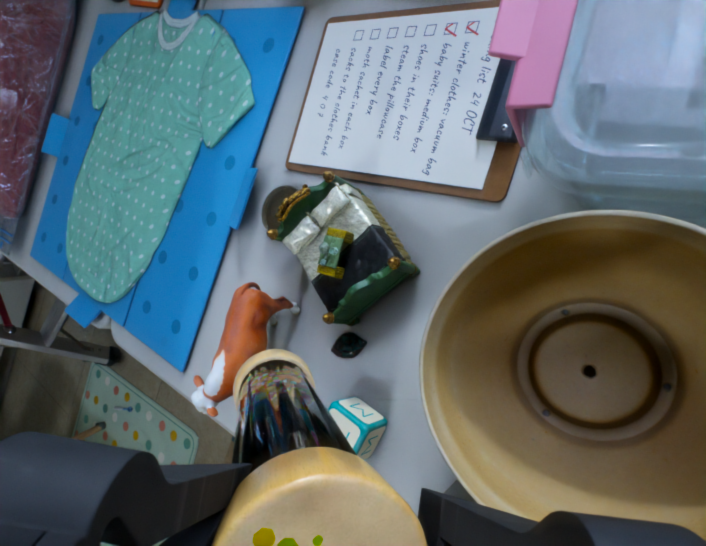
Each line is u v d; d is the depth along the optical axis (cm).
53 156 73.7
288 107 44.5
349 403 34.0
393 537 10.0
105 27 66.9
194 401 35.5
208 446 151.2
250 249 45.3
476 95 33.1
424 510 12.0
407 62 36.8
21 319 231.8
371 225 32.9
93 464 5.7
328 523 9.6
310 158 41.5
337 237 32.6
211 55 50.8
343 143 39.6
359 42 39.8
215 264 47.0
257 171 43.2
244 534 9.2
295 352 40.5
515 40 19.6
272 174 44.7
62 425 207.1
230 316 35.8
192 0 54.9
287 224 35.1
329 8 42.9
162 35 57.0
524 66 19.5
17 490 5.4
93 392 194.9
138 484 6.2
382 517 9.9
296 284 41.4
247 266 45.3
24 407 230.7
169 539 9.4
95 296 58.9
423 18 36.4
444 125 34.3
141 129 57.4
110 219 59.2
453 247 33.2
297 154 42.5
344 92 40.1
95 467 5.7
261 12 47.4
